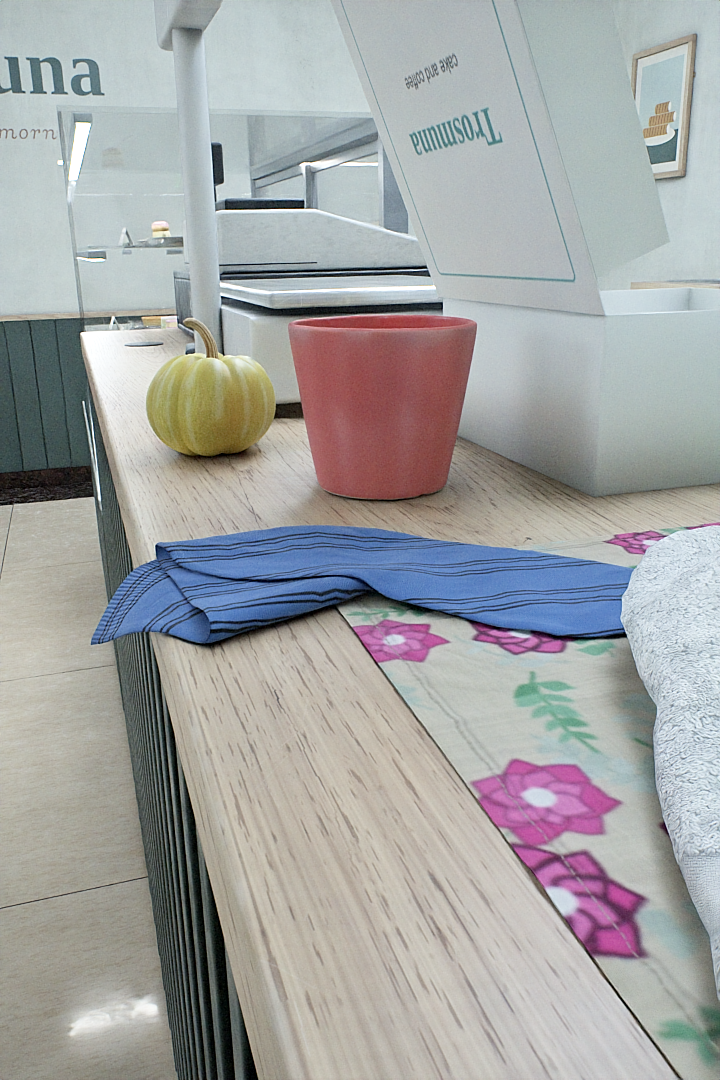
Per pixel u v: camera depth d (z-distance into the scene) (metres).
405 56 0.536
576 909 0.192
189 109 0.793
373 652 0.316
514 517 0.471
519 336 0.566
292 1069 0.158
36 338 4.108
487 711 0.273
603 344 0.479
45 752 2.000
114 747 2.014
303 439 0.676
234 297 0.866
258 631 0.337
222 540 0.414
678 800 0.207
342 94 4.221
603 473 0.502
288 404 0.830
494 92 0.464
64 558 3.273
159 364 1.146
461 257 0.603
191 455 0.629
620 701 0.278
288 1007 0.170
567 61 0.426
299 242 1.268
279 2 4.029
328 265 1.289
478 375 0.630
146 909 1.515
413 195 0.626
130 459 0.623
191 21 0.751
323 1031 0.164
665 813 0.210
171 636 0.335
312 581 0.355
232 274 1.254
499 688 0.288
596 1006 0.168
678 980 0.173
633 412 0.497
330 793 0.236
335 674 0.302
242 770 0.247
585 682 0.291
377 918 0.192
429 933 0.187
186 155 0.806
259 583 0.372
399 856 0.211
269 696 0.288
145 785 0.955
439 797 0.233
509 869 0.206
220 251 1.240
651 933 0.185
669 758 0.220
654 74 3.924
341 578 0.358
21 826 1.743
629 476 0.508
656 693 0.249
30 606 2.833
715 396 0.510
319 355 0.480
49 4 3.767
